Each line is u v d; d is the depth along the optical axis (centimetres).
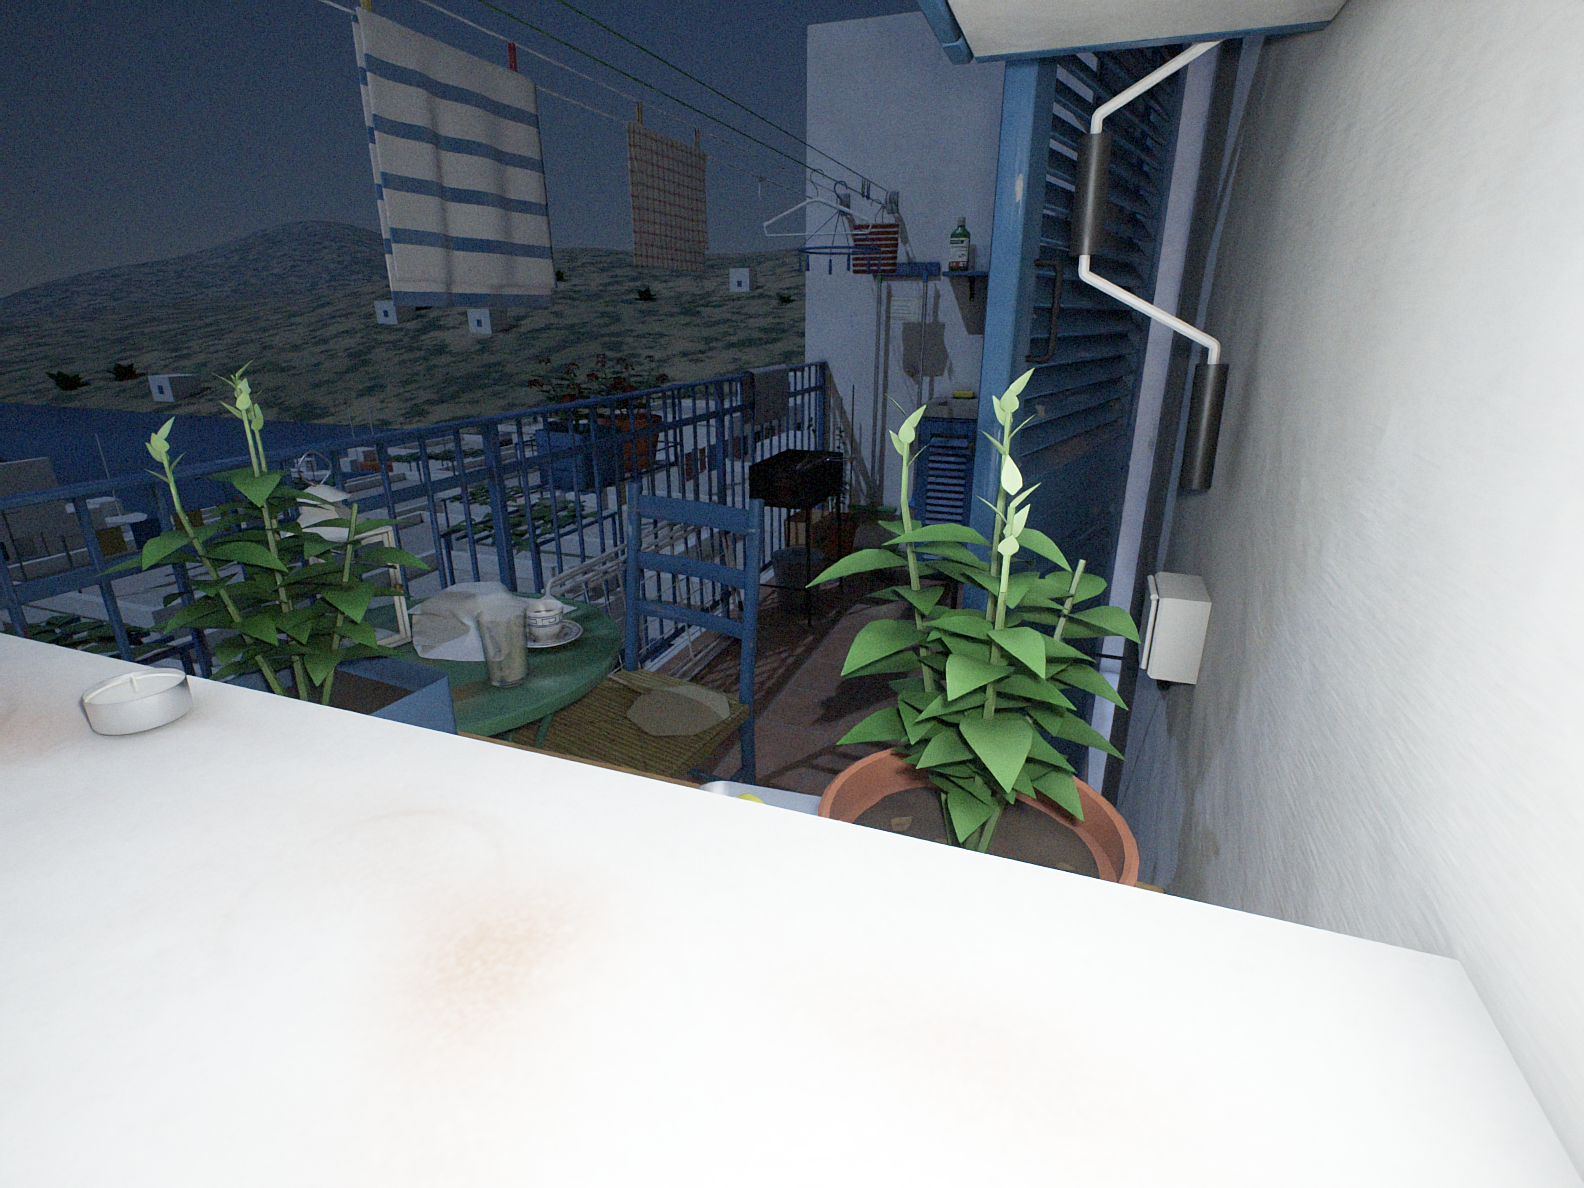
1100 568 142.1
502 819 29.9
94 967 23.1
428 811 30.4
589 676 115.5
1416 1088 19.6
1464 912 23.5
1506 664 23.0
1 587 103.8
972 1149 18.2
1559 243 23.0
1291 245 56.5
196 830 29.2
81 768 33.1
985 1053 20.5
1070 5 49.6
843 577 386.3
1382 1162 17.9
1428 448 30.0
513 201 170.4
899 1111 19.0
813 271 396.1
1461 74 31.2
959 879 26.8
